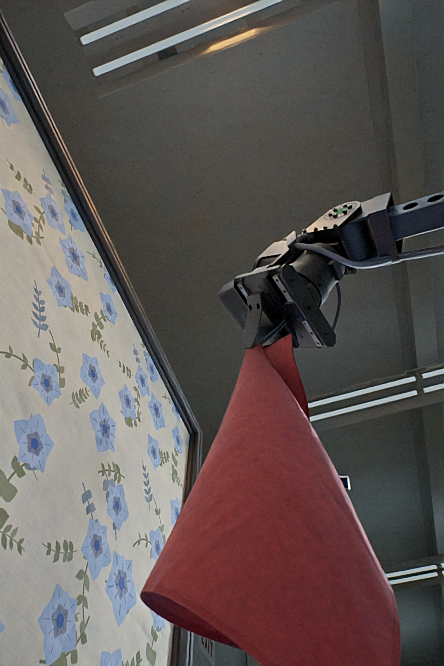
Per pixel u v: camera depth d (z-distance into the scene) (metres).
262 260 0.546
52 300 0.665
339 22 2.229
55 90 2.370
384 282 2.977
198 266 2.902
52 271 0.693
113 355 0.833
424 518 4.265
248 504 0.219
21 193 0.669
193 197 2.671
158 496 0.846
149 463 0.850
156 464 0.885
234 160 2.564
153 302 3.036
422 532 4.397
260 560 0.189
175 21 1.676
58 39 2.252
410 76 2.099
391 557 4.610
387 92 2.307
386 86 2.297
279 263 0.512
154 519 0.795
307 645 0.161
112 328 0.869
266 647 0.158
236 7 1.656
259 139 2.507
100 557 0.587
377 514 4.244
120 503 0.686
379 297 3.036
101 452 0.675
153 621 0.678
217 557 0.192
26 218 0.661
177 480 0.981
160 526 0.812
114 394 0.785
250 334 0.442
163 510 0.849
